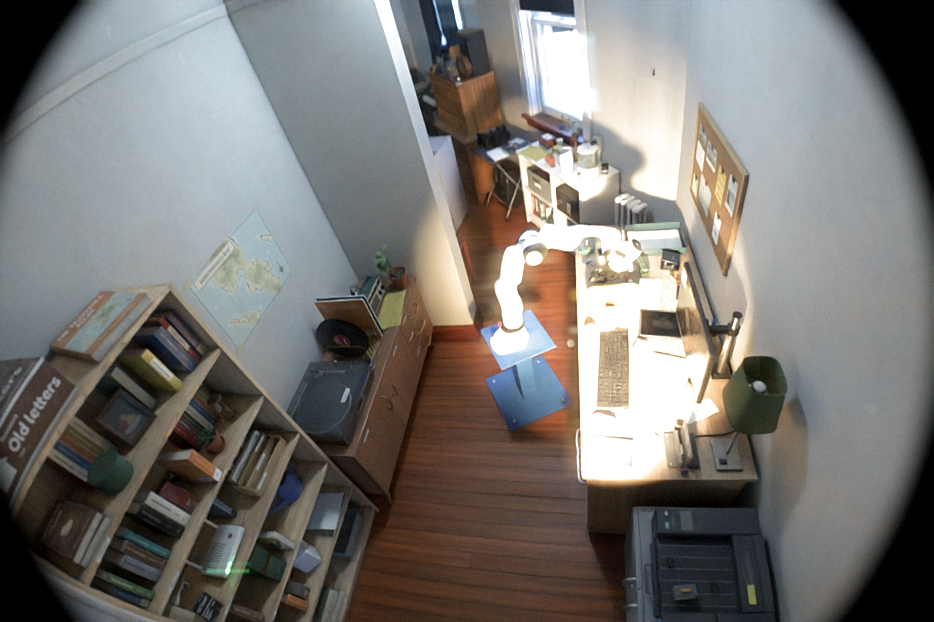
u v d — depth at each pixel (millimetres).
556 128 3662
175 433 1440
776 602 1258
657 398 1809
